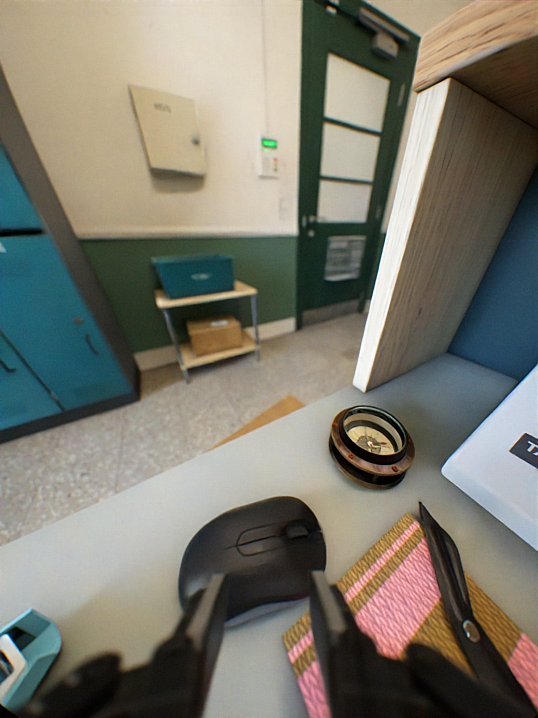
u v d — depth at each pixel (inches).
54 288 35.69
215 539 5.32
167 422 47.23
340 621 2.81
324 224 74.90
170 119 43.06
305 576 5.03
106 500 7.37
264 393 55.24
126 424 46.94
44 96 36.57
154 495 7.48
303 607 5.20
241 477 7.96
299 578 4.96
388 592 5.26
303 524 5.93
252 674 4.41
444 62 5.65
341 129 64.22
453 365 14.31
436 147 6.59
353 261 90.26
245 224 61.77
